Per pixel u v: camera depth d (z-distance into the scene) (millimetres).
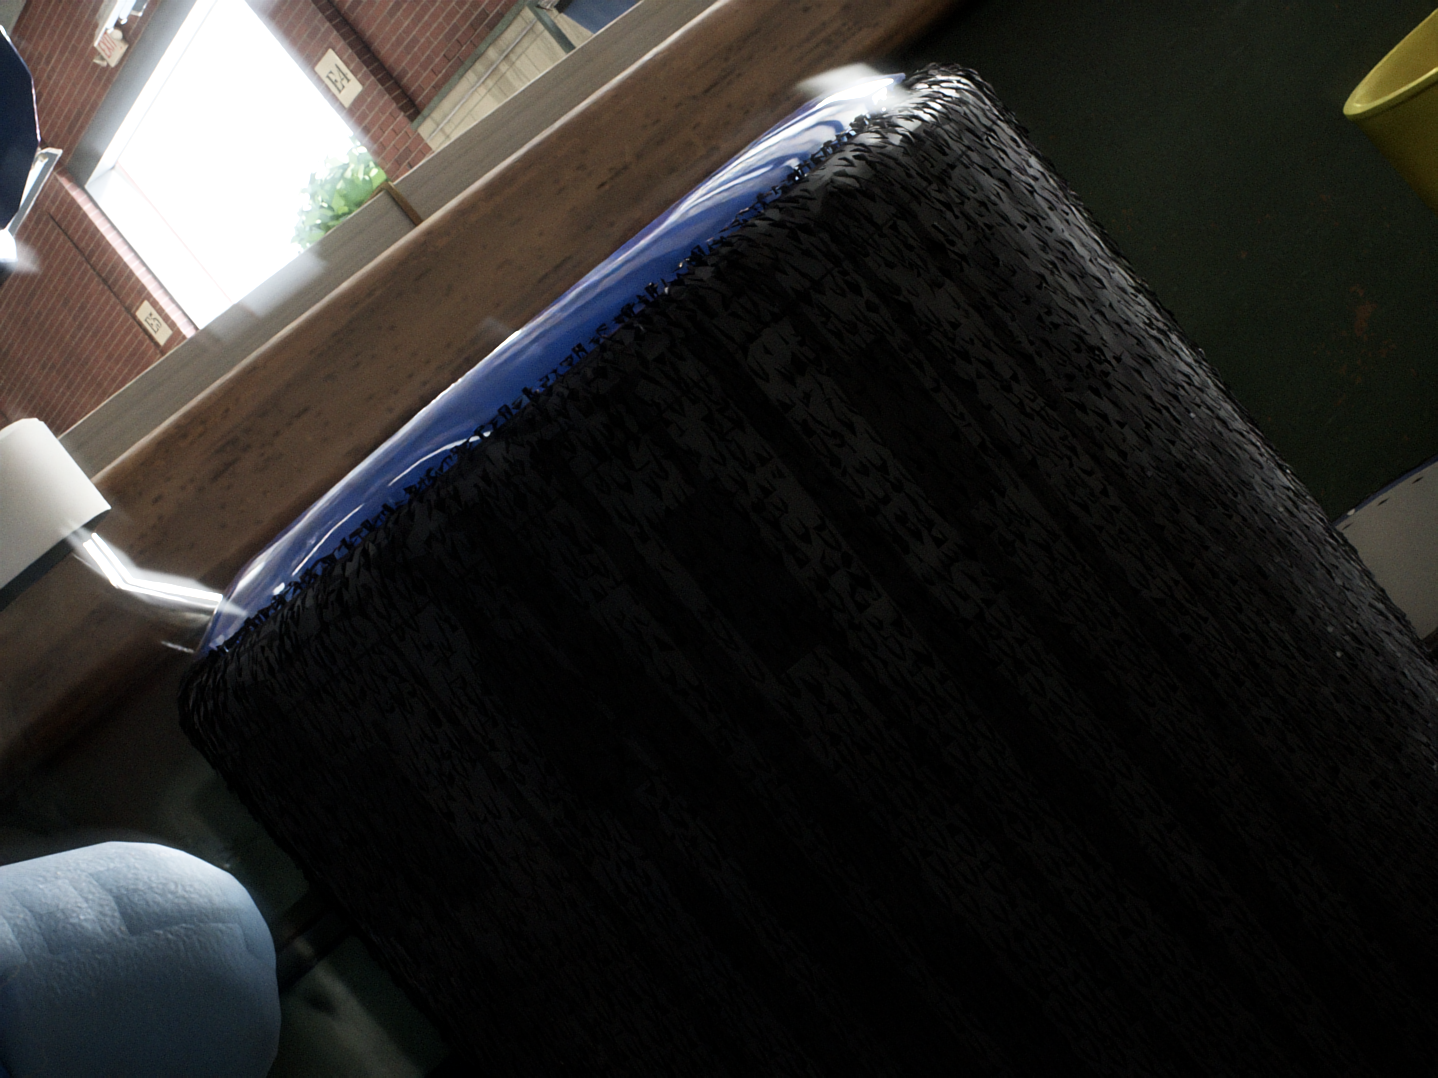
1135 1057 208
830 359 206
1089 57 556
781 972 209
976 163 221
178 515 366
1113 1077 207
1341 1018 212
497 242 398
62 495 293
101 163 18501
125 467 365
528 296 398
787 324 206
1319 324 565
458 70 14472
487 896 217
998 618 207
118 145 18383
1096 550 212
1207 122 565
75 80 17919
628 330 205
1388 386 569
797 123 224
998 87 543
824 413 205
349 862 227
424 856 216
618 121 412
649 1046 216
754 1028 211
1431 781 225
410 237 395
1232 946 210
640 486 203
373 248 428
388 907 227
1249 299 558
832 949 208
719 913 208
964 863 206
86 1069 156
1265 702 216
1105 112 554
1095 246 235
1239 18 578
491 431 207
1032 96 546
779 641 204
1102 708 209
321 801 223
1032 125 544
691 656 204
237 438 372
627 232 408
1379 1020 212
